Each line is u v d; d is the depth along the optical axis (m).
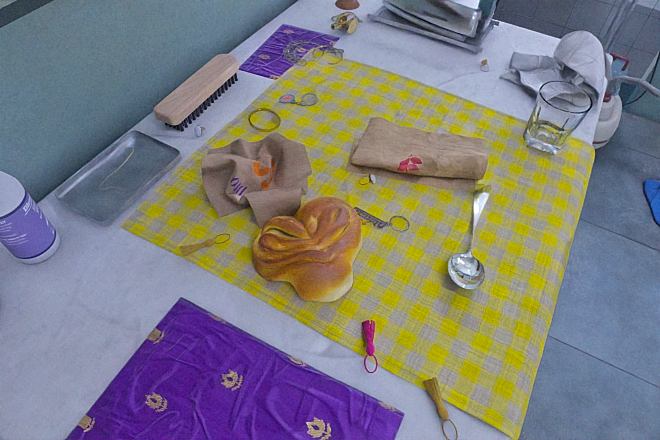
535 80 0.860
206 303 0.558
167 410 0.469
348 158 0.723
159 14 0.728
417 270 0.595
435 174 0.682
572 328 1.429
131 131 0.733
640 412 1.264
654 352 1.381
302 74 0.865
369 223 0.642
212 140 0.742
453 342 0.533
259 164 0.636
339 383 0.494
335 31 0.972
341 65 0.888
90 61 0.650
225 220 0.639
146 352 0.507
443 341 0.533
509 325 0.544
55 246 0.594
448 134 0.759
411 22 1.006
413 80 0.863
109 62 0.681
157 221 0.634
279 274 0.556
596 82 0.787
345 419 0.468
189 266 0.591
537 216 0.656
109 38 0.662
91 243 0.609
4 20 0.519
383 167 0.688
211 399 0.478
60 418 0.467
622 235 1.672
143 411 0.467
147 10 0.703
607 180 1.853
